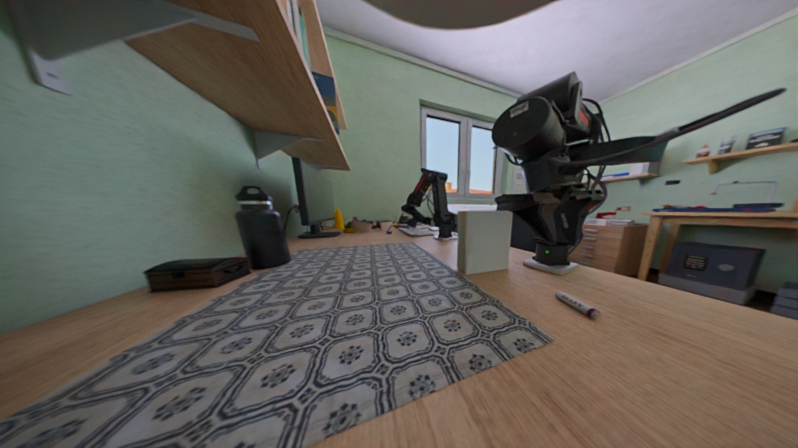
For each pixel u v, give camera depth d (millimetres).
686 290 1427
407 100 1592
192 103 432
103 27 242
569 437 96
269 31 293
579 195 237
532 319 200
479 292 265
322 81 676
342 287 282
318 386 123
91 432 98
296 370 136
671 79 1652
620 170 2026
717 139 1458
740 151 1268
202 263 284
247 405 111
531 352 154
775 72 1238
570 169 194
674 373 134
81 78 262
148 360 145
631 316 206
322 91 682
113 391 120
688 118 1581
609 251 1638
